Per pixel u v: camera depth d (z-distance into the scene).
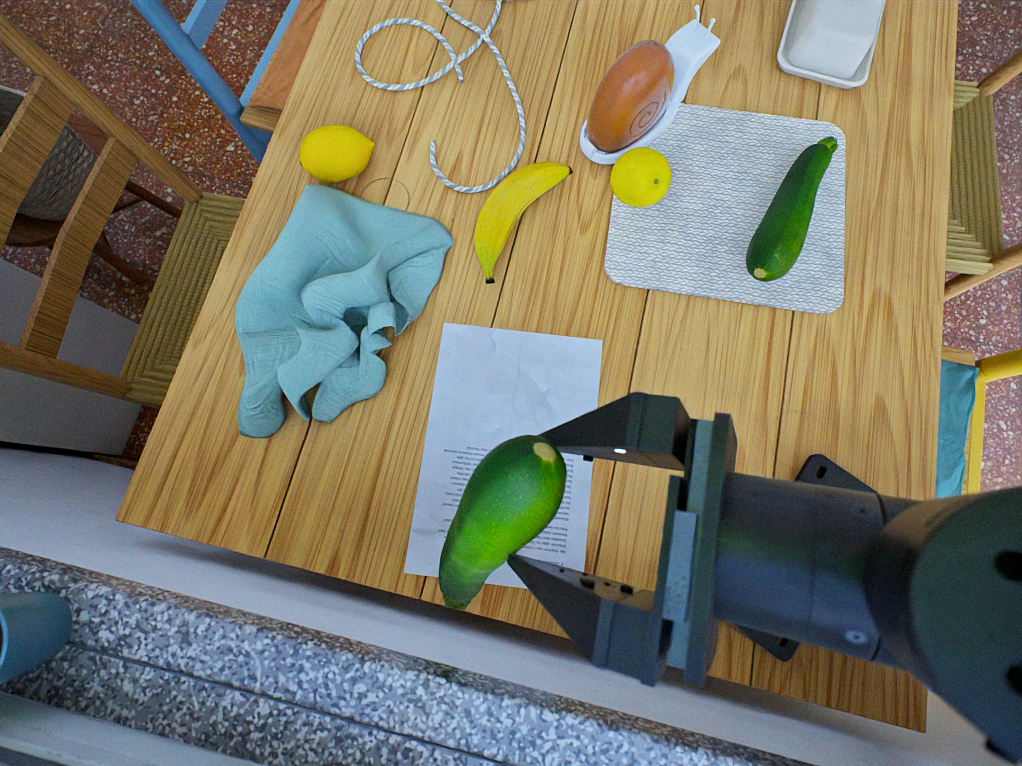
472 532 0.281
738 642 0.491
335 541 0.515
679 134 0.621
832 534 0.187
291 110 0.638
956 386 0.819
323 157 0.564
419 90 0.644
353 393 0.532
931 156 0.617
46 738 0.249
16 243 1.111
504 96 0.641
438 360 0.559
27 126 0.665
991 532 0.116
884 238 0.592
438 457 0.534
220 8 0.906
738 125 0.624
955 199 0.939
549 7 0.674
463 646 0.457
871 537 0.183
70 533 0.513
